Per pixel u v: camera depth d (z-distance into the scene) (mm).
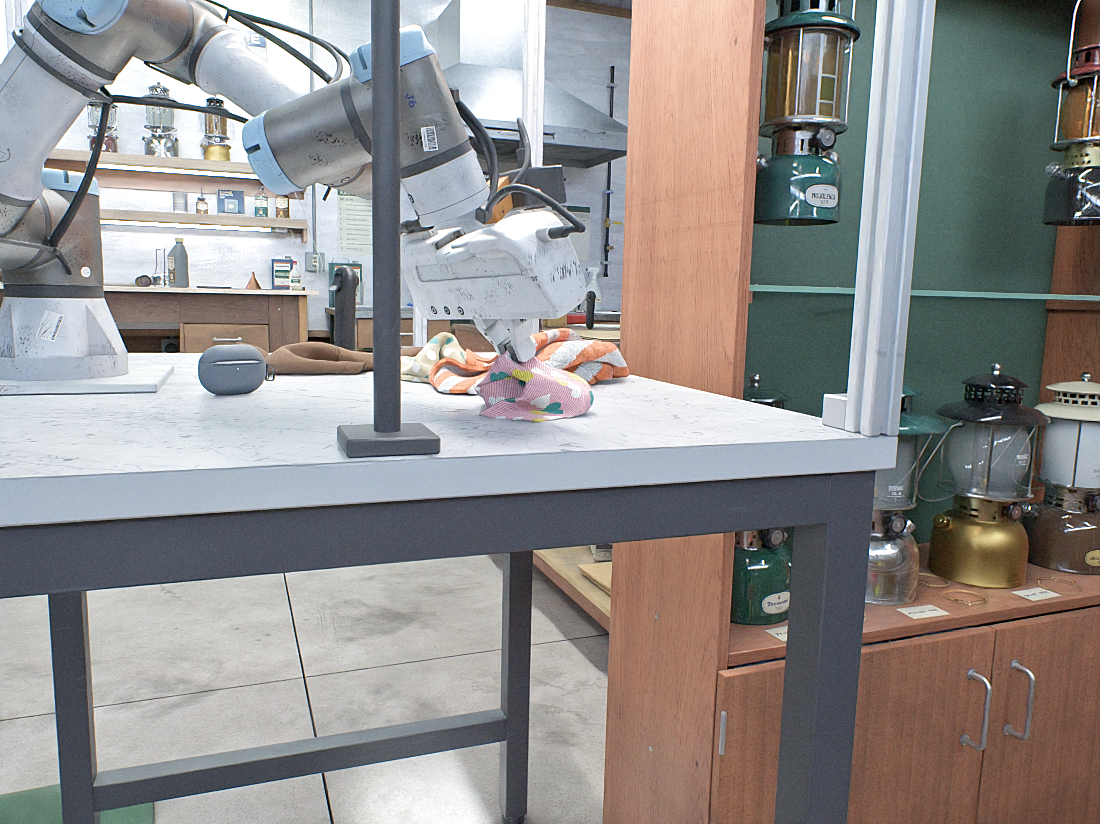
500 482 535
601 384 969
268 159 622
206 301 3766
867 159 630
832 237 1461
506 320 683
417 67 596
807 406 1494
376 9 500
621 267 5231
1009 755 1321
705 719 1134
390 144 511
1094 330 1595
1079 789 1400
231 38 735
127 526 470
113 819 1513
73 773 1255
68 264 794
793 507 633
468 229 4835
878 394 633
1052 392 1681
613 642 1406
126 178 4145
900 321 631
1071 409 1465
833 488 644
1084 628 1344
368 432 535
